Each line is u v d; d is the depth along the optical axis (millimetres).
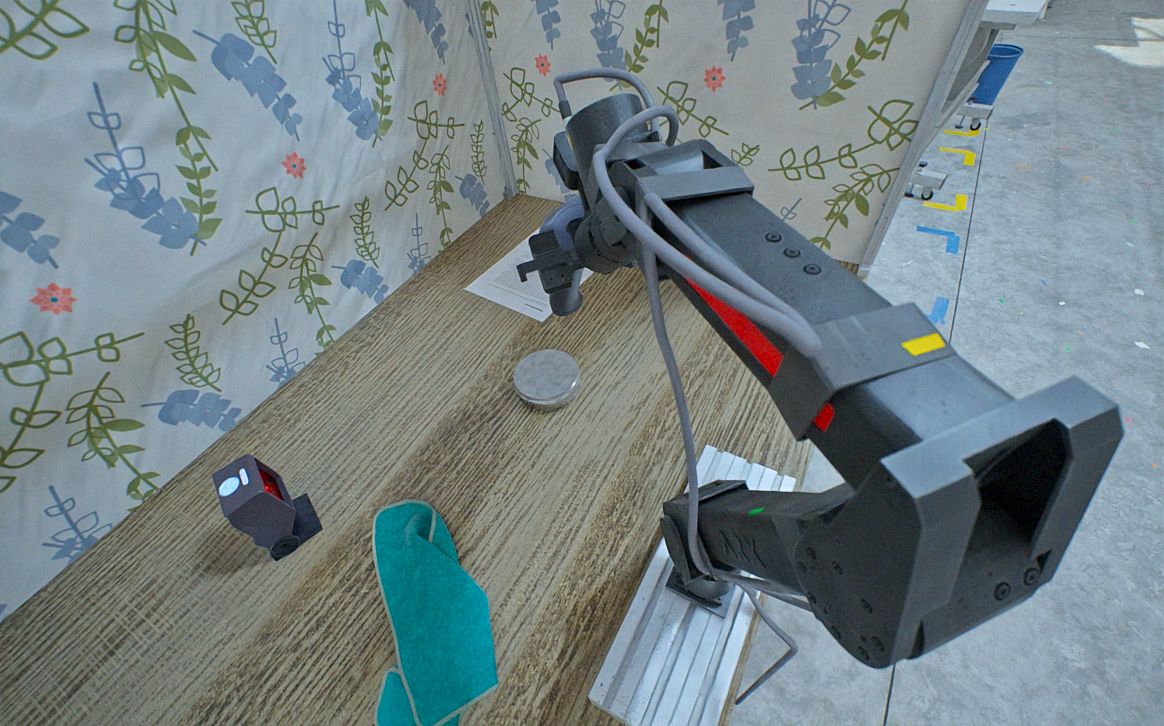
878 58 707
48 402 603
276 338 833
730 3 750
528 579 602
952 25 646
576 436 736
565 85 980
